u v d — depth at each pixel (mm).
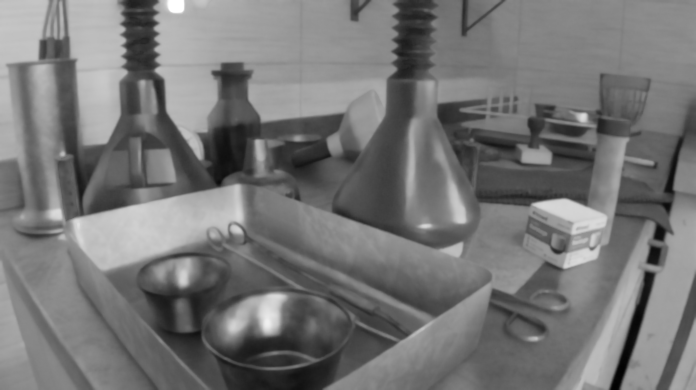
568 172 695
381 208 350
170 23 612
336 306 236
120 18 555
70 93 421
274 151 651
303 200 544
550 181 615
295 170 688
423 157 355
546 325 279
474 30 1287
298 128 822
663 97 1273
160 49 610
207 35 661
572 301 316
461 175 373
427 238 344
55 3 383
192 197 390
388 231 346
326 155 680
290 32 782
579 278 351
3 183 471
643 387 971
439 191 351
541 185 595
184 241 390
